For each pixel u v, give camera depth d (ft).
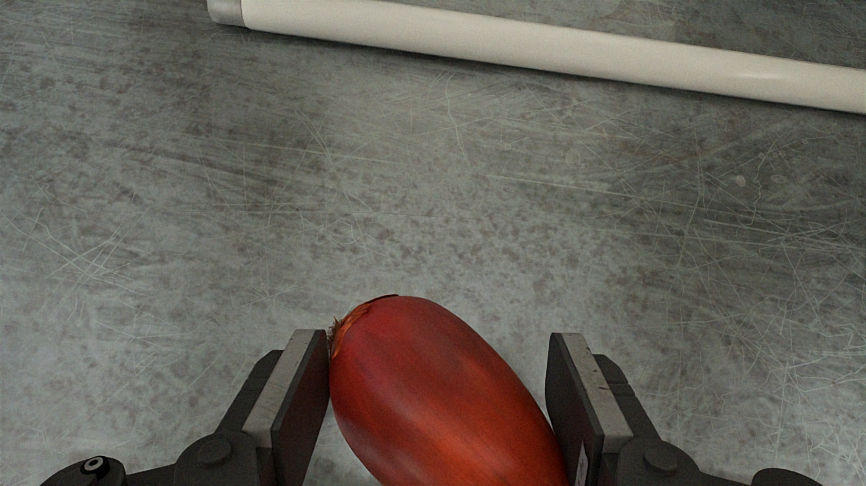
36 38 0.568
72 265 0.486
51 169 0.517
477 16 0.576
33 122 0.533
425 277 0.515
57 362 0.456
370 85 0.589
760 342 0.525
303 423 0.336
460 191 0.552
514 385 0.371
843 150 0.621
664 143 0.600
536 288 0.522
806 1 0.704
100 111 0.545
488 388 0.353
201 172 0.532
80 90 0.551
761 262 0.557
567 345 0.369
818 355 0.526
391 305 0.403
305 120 0.565
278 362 0.346
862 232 0.583
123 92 0.555
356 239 0.522
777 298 0.544
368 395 0.358
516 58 0.587
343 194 0.538
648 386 0.498
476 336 0.397
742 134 0.615
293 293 0.497
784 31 0.680
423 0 0.640
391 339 0.372
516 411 0.350
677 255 0.551
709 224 0.568
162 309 0.480
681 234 0.560
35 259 0.485
